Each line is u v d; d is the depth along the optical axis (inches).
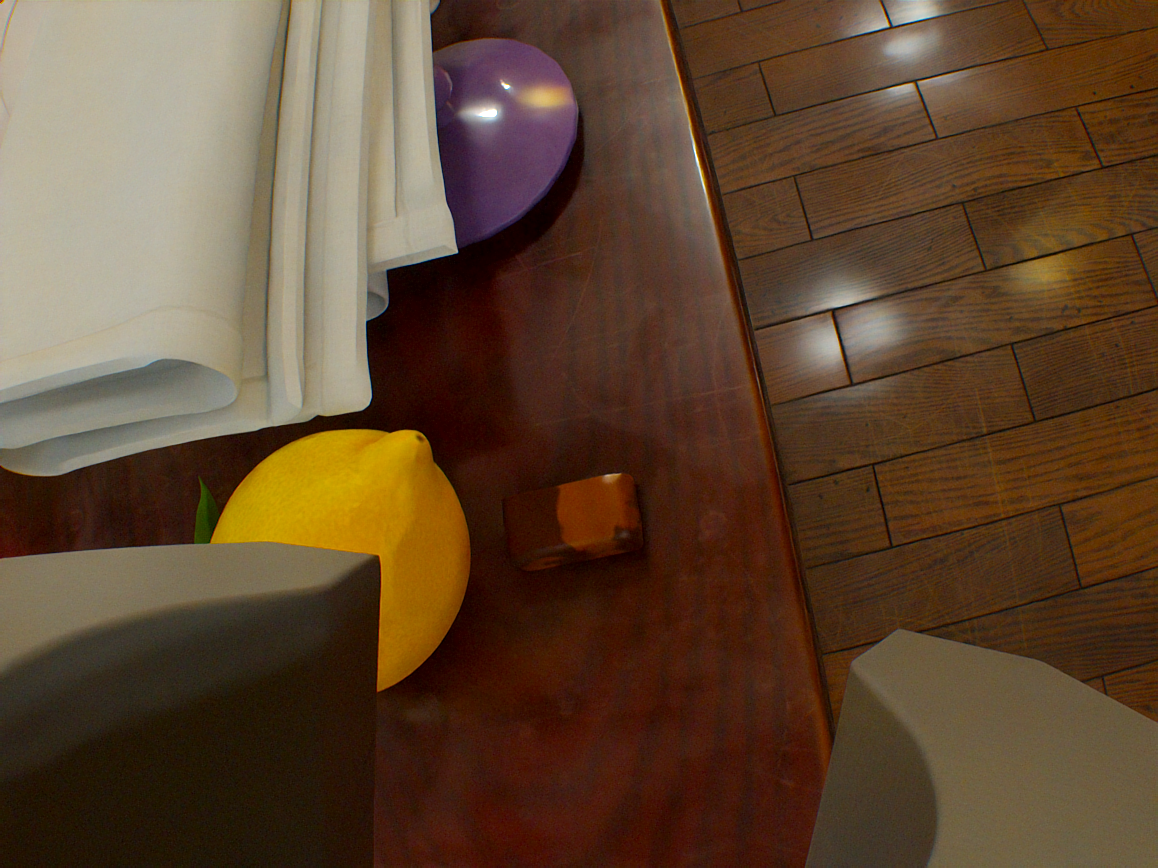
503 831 9.20
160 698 2.22
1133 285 33.81
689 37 42.82
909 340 35.71
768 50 41.45
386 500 8.05
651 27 11.76
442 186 9.44
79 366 7.98
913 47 39.54
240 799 2.56
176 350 7.78
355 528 7.92
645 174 11.08
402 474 8.08
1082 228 35.06
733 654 9.16
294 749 2.78
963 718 2.19
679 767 8.95
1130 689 29.63
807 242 38.10
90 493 11.99
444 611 8.54
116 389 8.68
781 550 9.35
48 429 8.66
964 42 38.96
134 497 11.74
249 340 9.12
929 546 33.21
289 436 11.32
